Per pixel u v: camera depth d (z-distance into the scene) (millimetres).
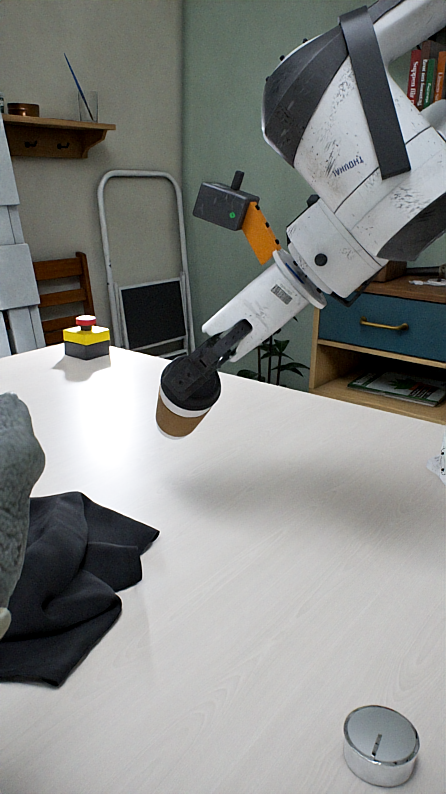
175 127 2661
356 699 492
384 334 1883
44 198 2244
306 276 652
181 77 2627
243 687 500
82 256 2379
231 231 2666
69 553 611
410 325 1828
